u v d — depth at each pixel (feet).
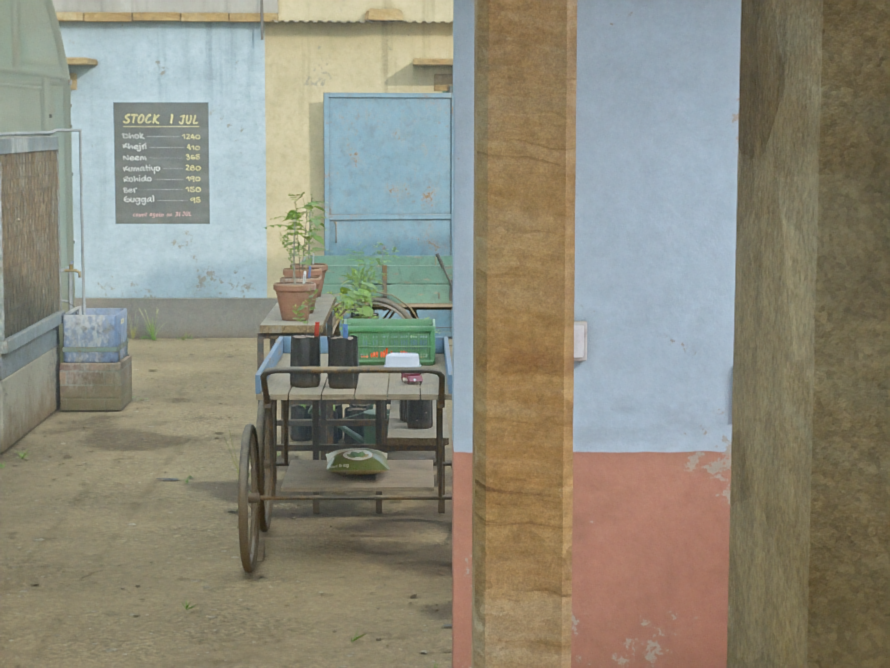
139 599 22.560
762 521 1.390
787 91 1.289
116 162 49.127
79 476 30.476
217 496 28.908
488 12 8.078
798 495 1.248
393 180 48.807
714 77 15.690
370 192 48.735
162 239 49.391
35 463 31.655
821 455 1.201
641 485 16.089
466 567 16.145
